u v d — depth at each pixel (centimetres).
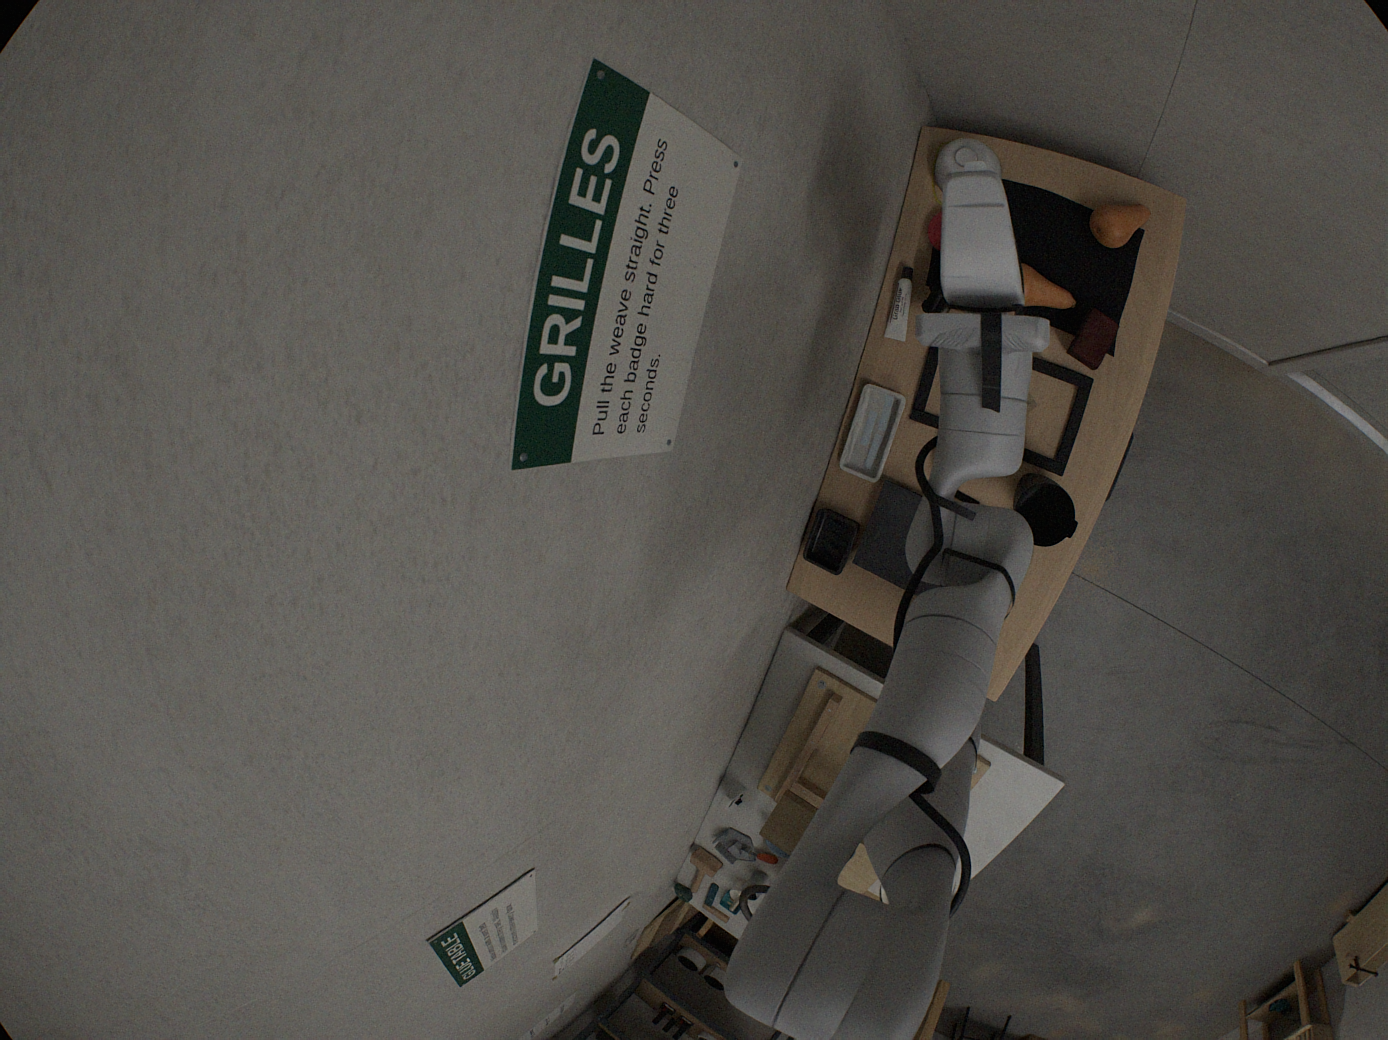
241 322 13.9
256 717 20.5
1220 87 17.2
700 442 49.0
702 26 23.4
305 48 9.0
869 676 99.4
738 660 92.0
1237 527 90.7
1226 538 93.8
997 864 157.9
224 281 12.3
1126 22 19.0
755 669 105.6
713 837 141.9
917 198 63.7
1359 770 49.7
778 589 93.0
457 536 29.8
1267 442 79.2
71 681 9.4
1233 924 81.3
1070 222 50.5
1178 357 94.2
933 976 15.3
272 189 12.0
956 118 60.2
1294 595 77.5
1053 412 60.4
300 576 21.2
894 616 83.3
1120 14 18.4
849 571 87.0
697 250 35.2
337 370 19.0
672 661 66.7
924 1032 151.5
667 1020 192.5
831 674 104.0
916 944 16.6
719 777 129.7
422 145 16.5
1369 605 53.8
